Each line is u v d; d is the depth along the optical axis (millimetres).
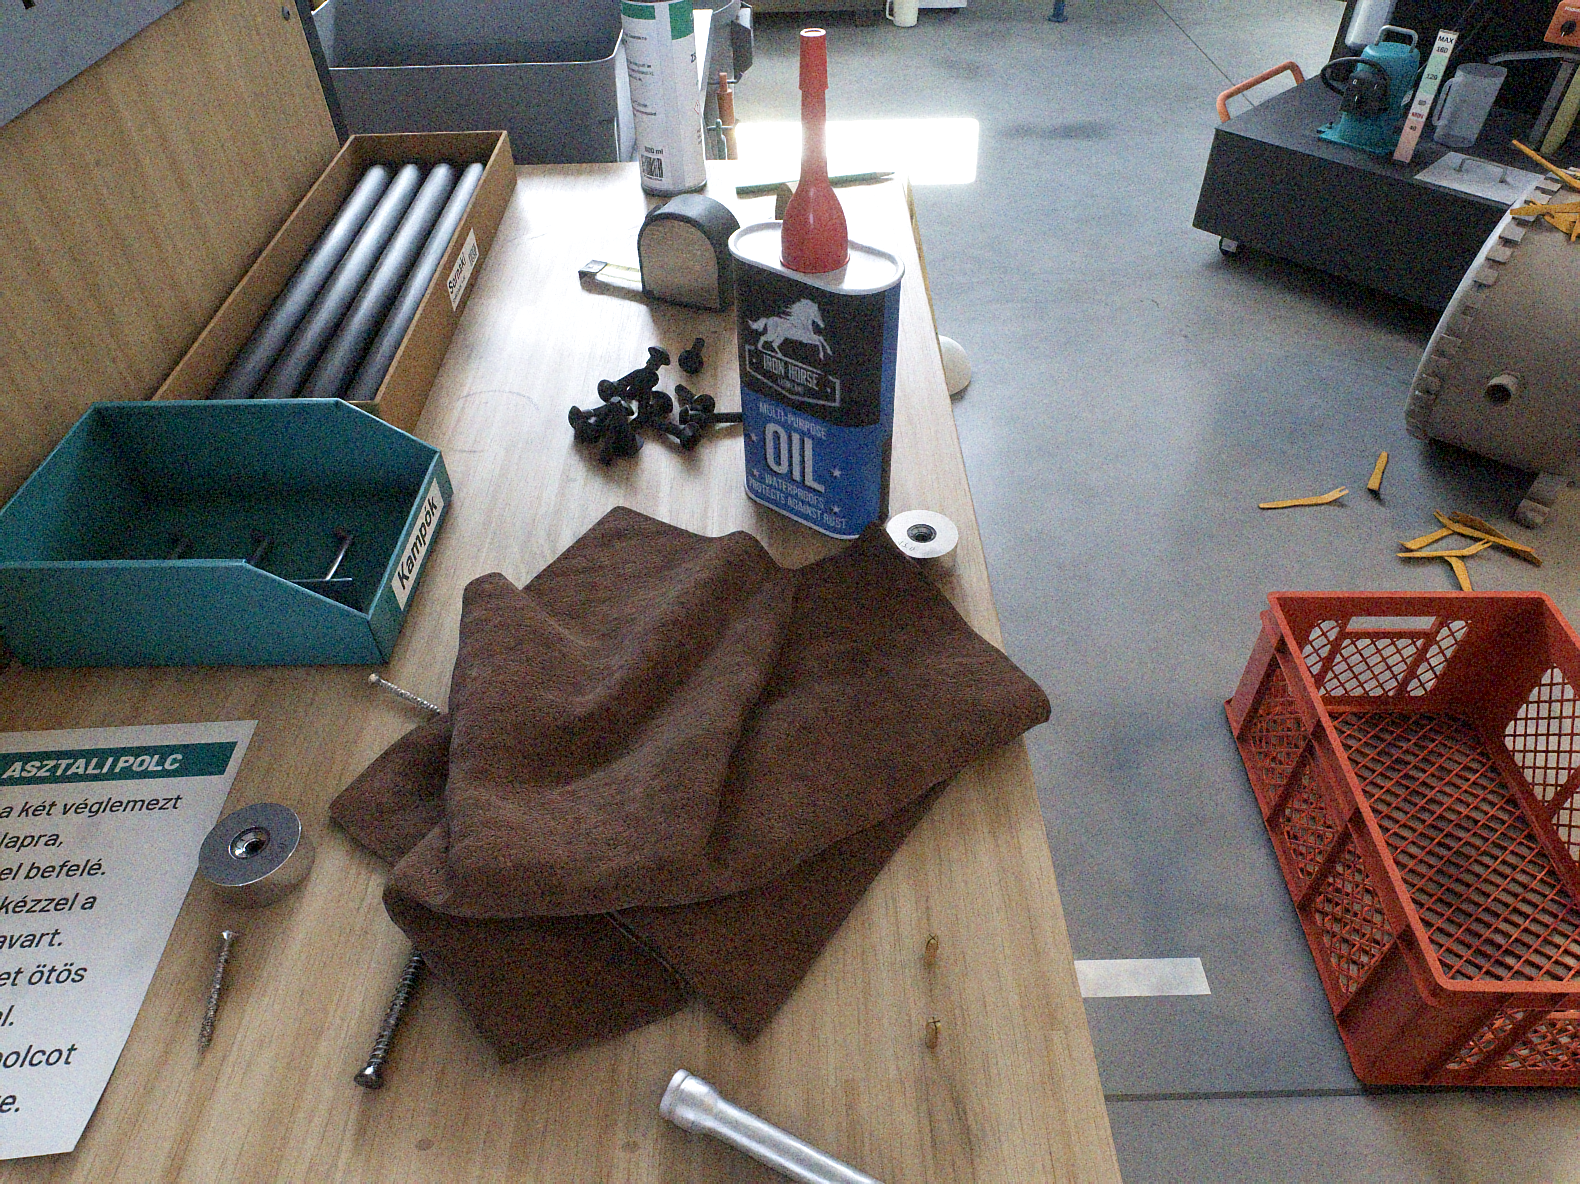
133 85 703
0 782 516
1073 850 1508
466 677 518
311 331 771
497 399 757
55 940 454
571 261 913
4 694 559
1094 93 3762
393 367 698
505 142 999
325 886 472
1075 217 3023
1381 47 2409
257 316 808
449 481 668
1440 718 1663
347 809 496
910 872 472
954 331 2570
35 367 606
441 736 514
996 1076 406
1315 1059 1289
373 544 637
